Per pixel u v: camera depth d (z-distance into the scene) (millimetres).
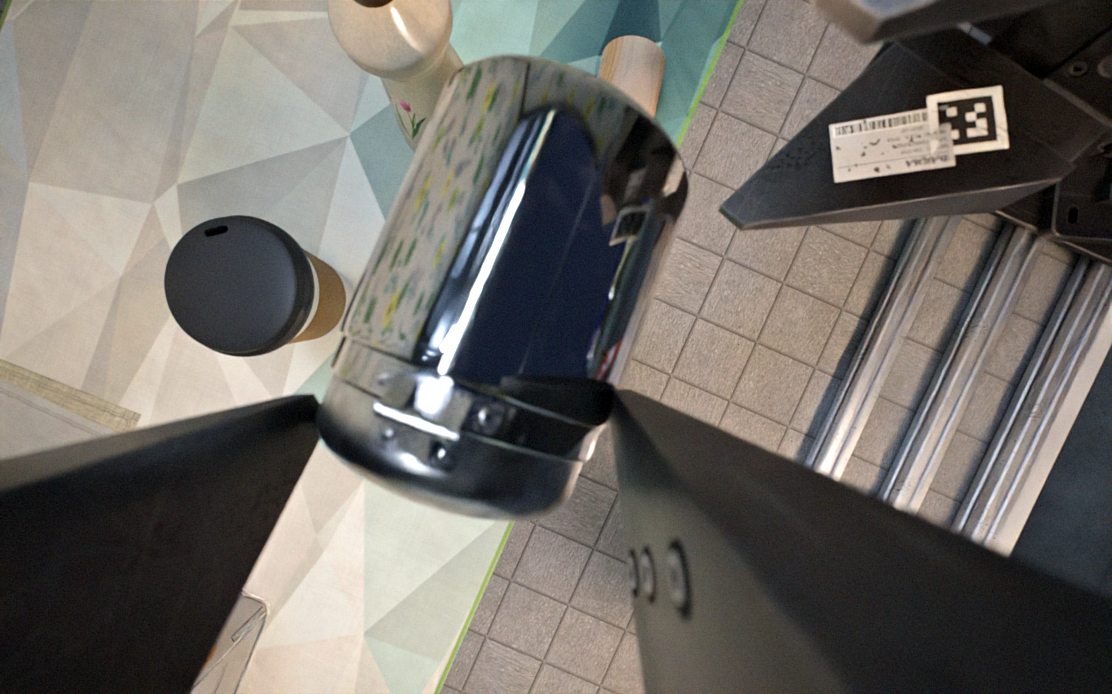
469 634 356
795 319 345
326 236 345
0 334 350
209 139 343
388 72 223
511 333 80
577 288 85
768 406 348
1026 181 121
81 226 346
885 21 59
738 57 339
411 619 355
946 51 127
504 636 356
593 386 92
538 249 82
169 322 348
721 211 142
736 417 348
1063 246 341
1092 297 322
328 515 352
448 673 357
